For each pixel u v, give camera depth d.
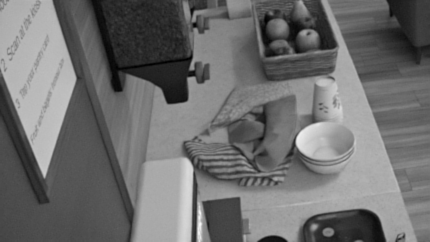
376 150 1.462
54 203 0.915
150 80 1.327
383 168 1.406
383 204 1.312
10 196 0.757
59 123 0.976
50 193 0.861
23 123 0.823
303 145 1.440
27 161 0.809
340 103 1.554
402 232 1.162
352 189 1.368
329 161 1.357
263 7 2.040
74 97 1.050
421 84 3.225
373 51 3.573
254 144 1.495
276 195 1.393
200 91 1.799
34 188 0.838
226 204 1.210
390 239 1.227
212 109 1.714
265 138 1.452
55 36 1.006
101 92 1.215
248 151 1.476
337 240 1.247
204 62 1.933
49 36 0.975
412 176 2.664
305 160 1.392
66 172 0.992
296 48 1.906
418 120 2.979
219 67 1.893
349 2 4.143
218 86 1.806
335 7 4.110
